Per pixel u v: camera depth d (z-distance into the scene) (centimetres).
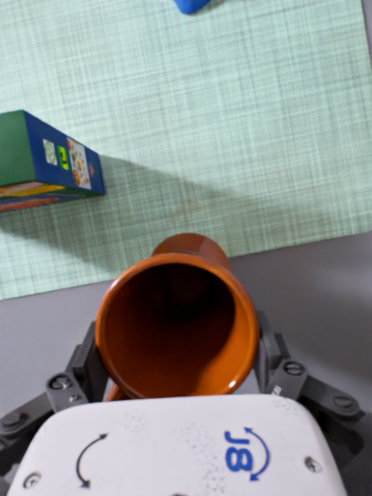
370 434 12.9
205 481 9.8
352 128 30.0
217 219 31.2
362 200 30.4
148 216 31.5
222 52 30.2
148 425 11.9
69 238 32.1
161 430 11.7
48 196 26.2
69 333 32.9
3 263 32.6
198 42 30.2
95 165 29.7
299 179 30.5
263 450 10.8
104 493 9.7
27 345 33.3
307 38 29.7
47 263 32.4
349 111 29.9
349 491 11.1
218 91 30.4
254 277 31.6
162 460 10.6
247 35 29.9
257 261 31.5
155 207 31.4
